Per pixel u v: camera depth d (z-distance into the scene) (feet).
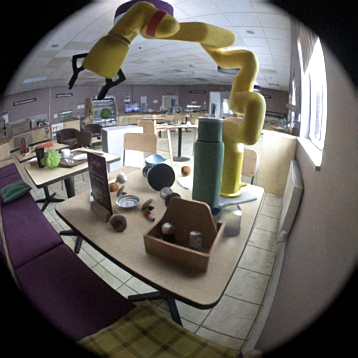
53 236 2.676
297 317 1.041
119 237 1.617
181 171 3.135
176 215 1.521
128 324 1.208
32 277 1.610
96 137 13.932
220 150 1.669
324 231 1.487
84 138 7.724
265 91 30.942
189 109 41.498
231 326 2.445
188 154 14.462
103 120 32.014
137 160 7.536
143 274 1.222
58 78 18.106
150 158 3.493
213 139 1.633
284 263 3.175
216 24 8.044
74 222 1.745
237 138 1.998
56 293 1.554
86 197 2.314
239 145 2.242
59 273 1.903
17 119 18.240
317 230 1.771
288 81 20.043
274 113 31.422
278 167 7.534
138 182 2.878
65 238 4.605
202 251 1.467
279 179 7.657
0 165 6.544
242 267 4.039
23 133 18.856
